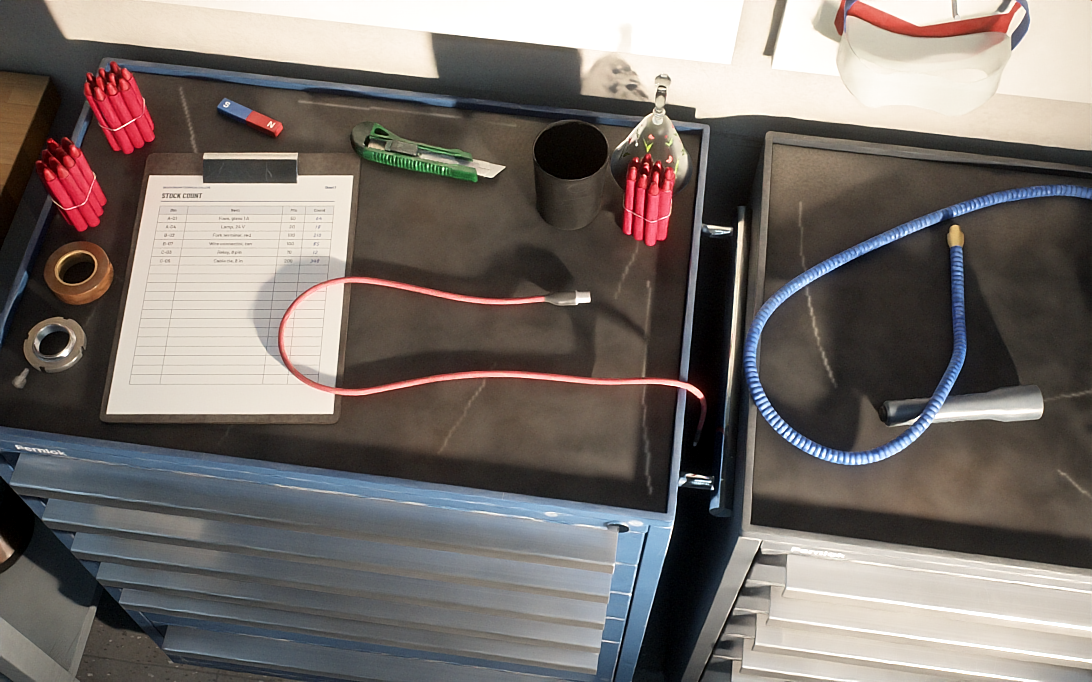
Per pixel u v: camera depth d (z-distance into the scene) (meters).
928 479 1.197
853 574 1.185
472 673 1.714
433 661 1.721
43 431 1.217
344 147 1.384
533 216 1.341
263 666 1.731
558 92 1.417
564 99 1.426
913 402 1.210
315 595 1.459
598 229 1.334
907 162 1.379
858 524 1.175
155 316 1.275
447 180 1.364
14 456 1.252
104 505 1.237
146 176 1.360
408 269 1.308
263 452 1.207
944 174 1.371
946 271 1.311
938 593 1.176
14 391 1.237
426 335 1.270
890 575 1.184
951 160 1.376
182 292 1.289
